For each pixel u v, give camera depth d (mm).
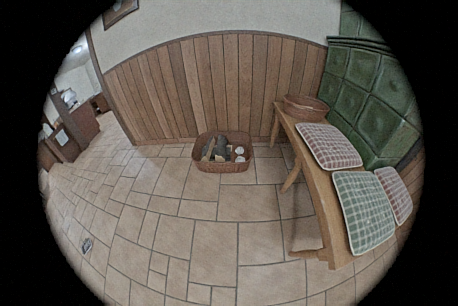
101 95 2381
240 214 727
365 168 371
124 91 739
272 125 1035
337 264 167
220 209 755
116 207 709
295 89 761
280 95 817
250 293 381
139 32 399
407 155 233
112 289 236
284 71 670
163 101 870
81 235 426
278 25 428
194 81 761
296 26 405
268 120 999
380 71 174
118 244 504
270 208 741
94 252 381
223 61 653
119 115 920
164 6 295
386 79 163
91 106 2683
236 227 670
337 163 364
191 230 655
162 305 280
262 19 412
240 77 739
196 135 1155
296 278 405
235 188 861
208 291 392
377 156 305
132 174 960
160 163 1049
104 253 414
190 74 717
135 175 952
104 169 1008
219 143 956
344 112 506
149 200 788
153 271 437
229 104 907
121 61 531
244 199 799
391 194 212
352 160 363
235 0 317
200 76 734
